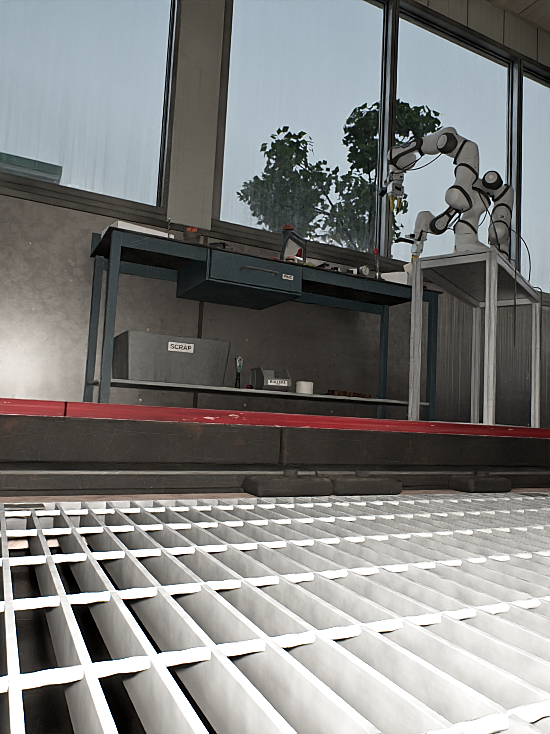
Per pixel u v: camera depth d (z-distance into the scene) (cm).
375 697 25.1
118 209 304.1
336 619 33.5
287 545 51.9
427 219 339.2
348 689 27.0
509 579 44.0
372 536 56.8
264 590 42.3
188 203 322.6
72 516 67.9
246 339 335.5
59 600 33.5
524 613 35.7
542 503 92.3
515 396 439.9
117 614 32.7
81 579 45.1
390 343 385.8
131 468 82.3
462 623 32.8
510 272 270.5
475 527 66.5
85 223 296.4
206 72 332.5
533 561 49.4
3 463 80.1
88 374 273.5
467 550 55.7
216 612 34.8
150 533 61.2
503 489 103.4
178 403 314.1
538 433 192.1
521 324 447.8
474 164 274.8
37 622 73.1
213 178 330.8
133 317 305.2
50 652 73.6
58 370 286.1
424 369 398.5
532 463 134.6
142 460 91.8
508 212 323.0
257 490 81.3
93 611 39.4
